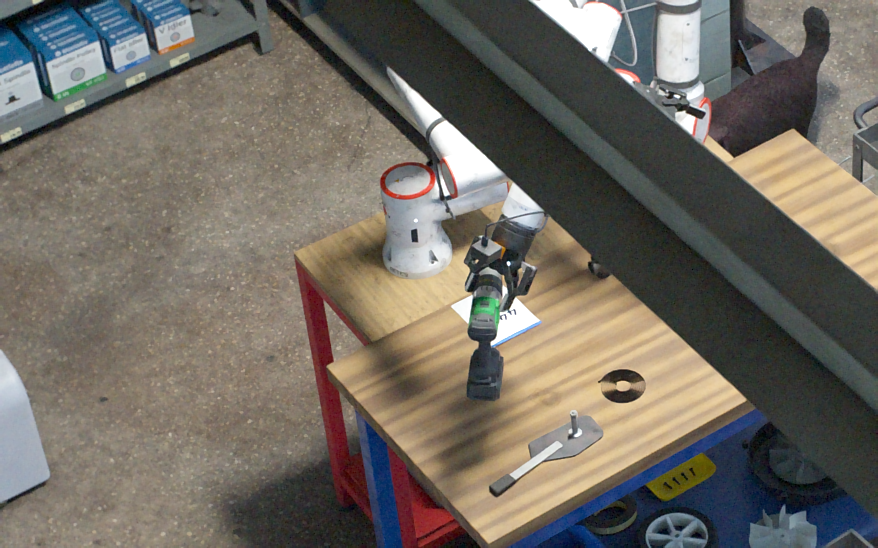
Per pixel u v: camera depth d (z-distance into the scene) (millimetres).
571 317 5294
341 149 7050
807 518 5732
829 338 2227
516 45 2541
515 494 4949
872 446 2202
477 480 4980
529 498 4939
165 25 7149
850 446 2214
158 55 7197
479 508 4927
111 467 6231
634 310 5299
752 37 7239
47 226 6882
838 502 5761
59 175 7032
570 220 2461
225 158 7047
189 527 6078
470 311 4805
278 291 6651
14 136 7015
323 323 5672
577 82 2494
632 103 2467
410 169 5397
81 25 7049
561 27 2559
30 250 6816
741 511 5757
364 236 5572
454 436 5068
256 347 6506
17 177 7035
